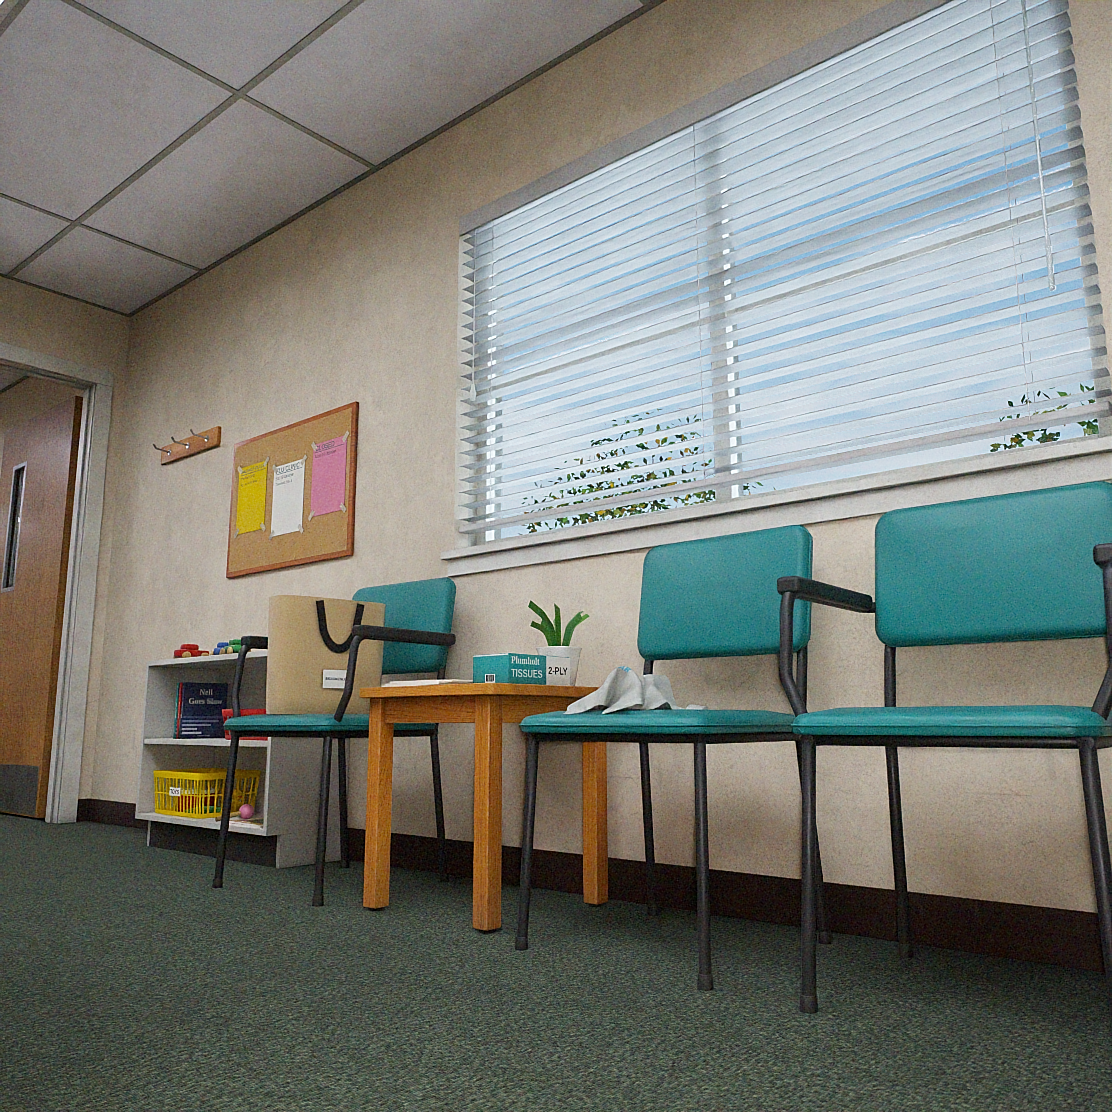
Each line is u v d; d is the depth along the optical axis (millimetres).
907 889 1895
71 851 3258
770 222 2334
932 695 1913
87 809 4260
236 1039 1324
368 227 3438
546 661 2218
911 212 2128
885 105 2220
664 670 2344
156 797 3385
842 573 2073
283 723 2428
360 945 1877
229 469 3859
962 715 1348
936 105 2089
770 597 2025
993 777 1818
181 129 3210
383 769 2267
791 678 1576
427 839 2807
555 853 2485
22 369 4313
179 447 4127
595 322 2712
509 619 2715
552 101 2885
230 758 2598
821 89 2293
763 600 2034
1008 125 2024
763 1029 1359
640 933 1975
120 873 2780
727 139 2491
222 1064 1227
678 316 2593
